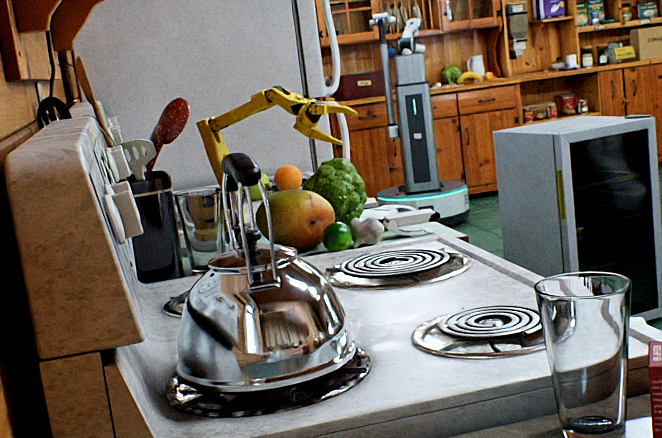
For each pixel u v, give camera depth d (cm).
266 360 98.2
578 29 749.7
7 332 89.4
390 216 179.4
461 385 96.2
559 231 369.9
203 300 101.6
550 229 374.9
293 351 98.9
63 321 84.0
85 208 83.2
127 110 277.7
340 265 152.9
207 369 100.0
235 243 116.1
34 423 97.7
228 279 101.7
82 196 83.0
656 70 752.3
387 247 167.6
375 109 697.9
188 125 282.5
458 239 165.5
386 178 708.0
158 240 164.0
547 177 370.3
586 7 756.8
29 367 101.0
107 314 84.8
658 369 76.3
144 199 162.3
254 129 287.4
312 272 104.8
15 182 81.7
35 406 100.6
